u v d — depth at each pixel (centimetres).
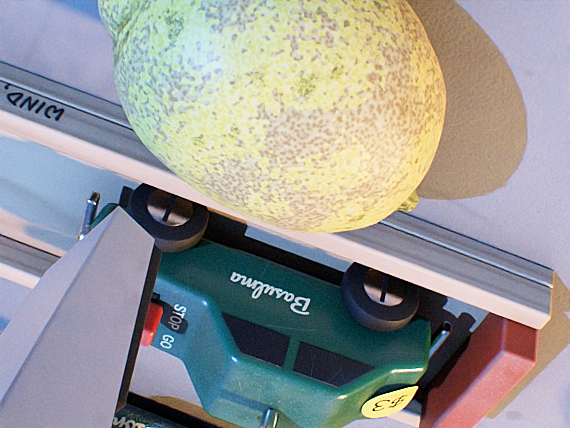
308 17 22.8
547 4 27.1
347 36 23.1
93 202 33.9
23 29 32.0
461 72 29.5
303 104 23.0
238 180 24.5
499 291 33.6
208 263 34.0
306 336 33.4
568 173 31.5
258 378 32.4
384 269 33.6
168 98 23.6
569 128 30.2
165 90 23.5
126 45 24.2
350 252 33.3
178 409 48.1
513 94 29.7
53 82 33.4
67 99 33.1
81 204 36.8
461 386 36.0
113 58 25.4
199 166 24.7
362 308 33.5
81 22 31.3
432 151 25.6
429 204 34.0
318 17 22.9
